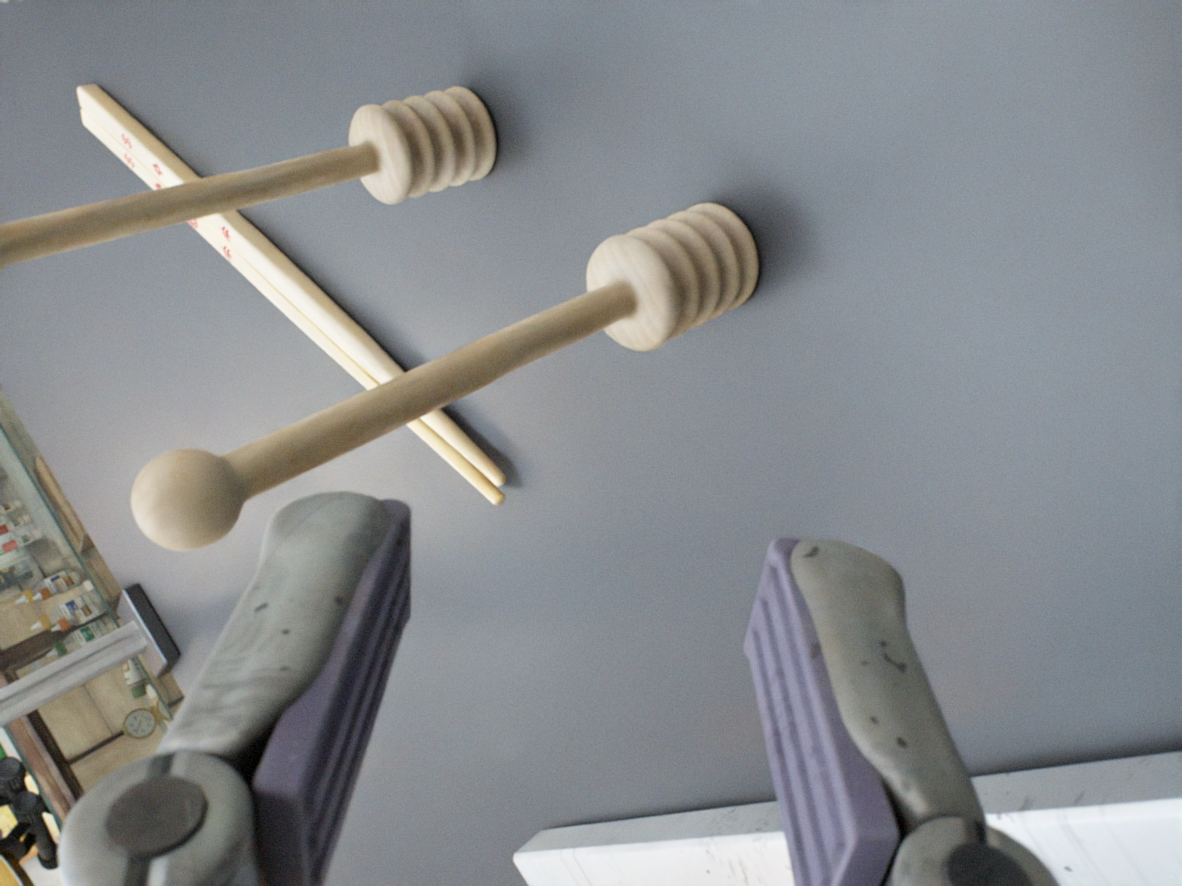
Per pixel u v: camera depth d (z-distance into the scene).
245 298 0.340
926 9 0.134
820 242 0.162
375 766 0.452
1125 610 0.149
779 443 0.187
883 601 0.091
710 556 0.215
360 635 0.082
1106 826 0.148
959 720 0.183
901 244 0.151
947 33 0.133
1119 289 0.131
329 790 0.075
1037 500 0.152
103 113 0.344
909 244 0.150
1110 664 0.155
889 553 0.178
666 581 0.231
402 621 0.099
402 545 0.094
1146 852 0.144
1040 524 0.154
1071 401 0.142
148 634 0.654
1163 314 0.128
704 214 0.172
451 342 0.256
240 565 0.476
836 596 0.090
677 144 0.175
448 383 0.136
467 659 0.330
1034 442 0.149
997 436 0.153
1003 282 0.142
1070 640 0.159
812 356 0.173
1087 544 0.149
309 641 0.078
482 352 0.141
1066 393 0.142
